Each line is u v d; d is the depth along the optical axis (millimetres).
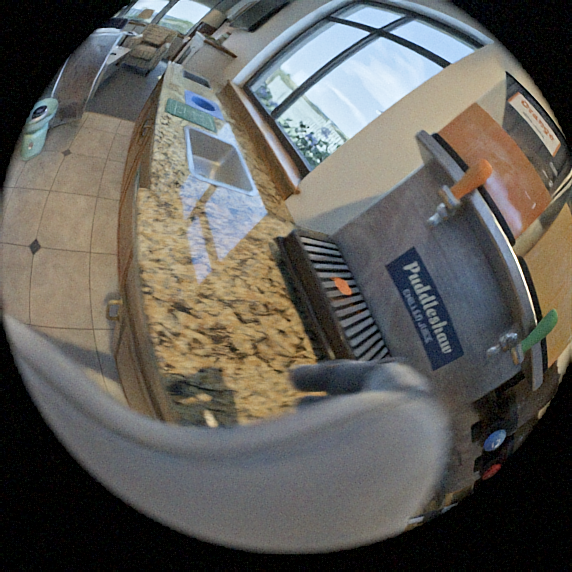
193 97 930
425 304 307
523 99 107
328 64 967
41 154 571
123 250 741
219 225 289
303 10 994
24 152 357
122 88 1539
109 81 1380
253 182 835
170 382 139
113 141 1216
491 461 120
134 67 1947
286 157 1034
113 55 952
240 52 1427
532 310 134
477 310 250
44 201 601
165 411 204
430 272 307
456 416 313
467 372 241
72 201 793
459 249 278
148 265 182
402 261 337
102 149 1100
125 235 730
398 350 326
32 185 507
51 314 491
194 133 752
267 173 982
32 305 399
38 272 489
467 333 255
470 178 181
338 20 920
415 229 326
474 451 228
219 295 229
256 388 193
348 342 258
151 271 182
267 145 990
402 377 51
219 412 151
